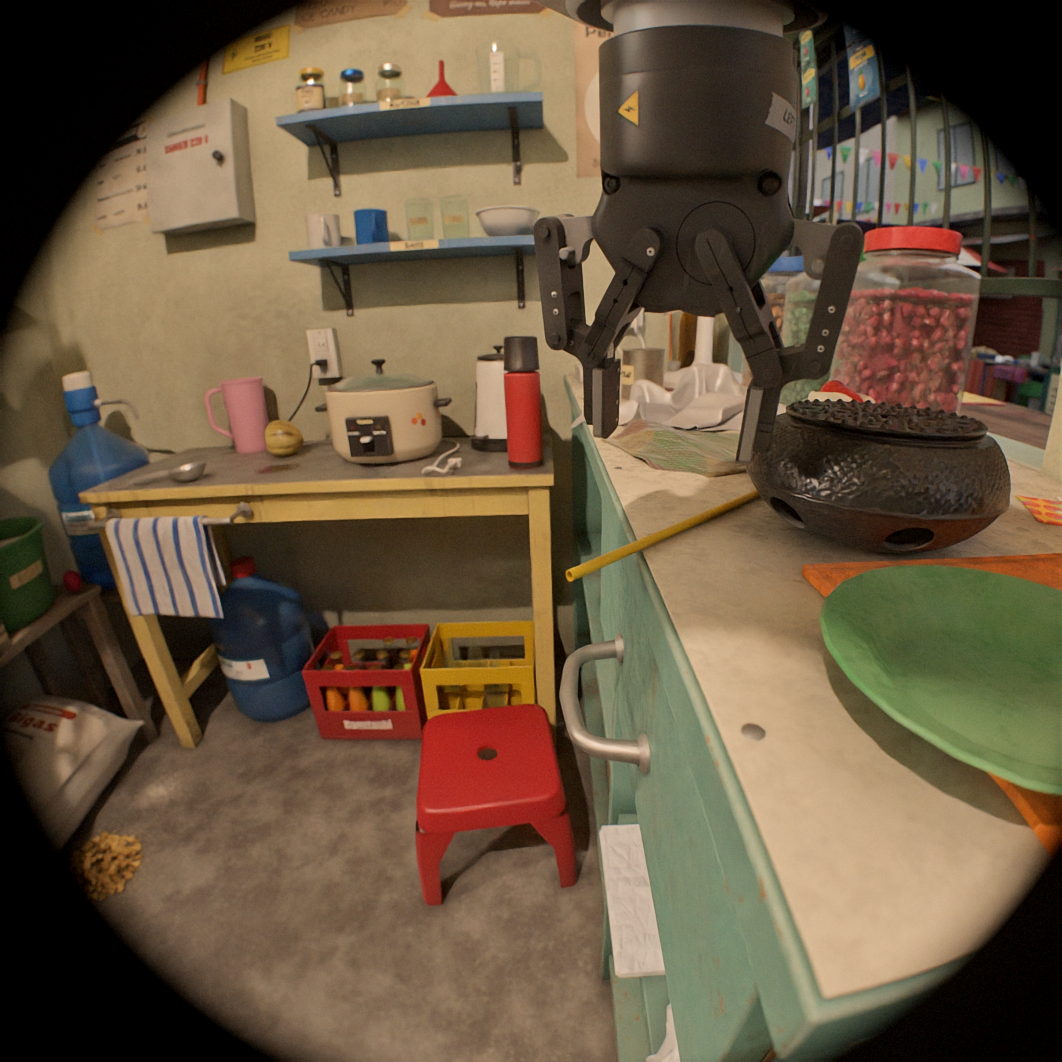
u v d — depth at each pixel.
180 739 1.327
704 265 0.193
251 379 1.346
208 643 1.716
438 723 1.100
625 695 0.355
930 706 0.147
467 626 1.510
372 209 1.118
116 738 1.185
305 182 1.197
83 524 1.186
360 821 1.141
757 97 0.150
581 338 0.247
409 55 1.090
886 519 0.231
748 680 0.178
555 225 0.217
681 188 0.188
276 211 1.221
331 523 1.553
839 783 0.134
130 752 1.304
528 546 1.593
